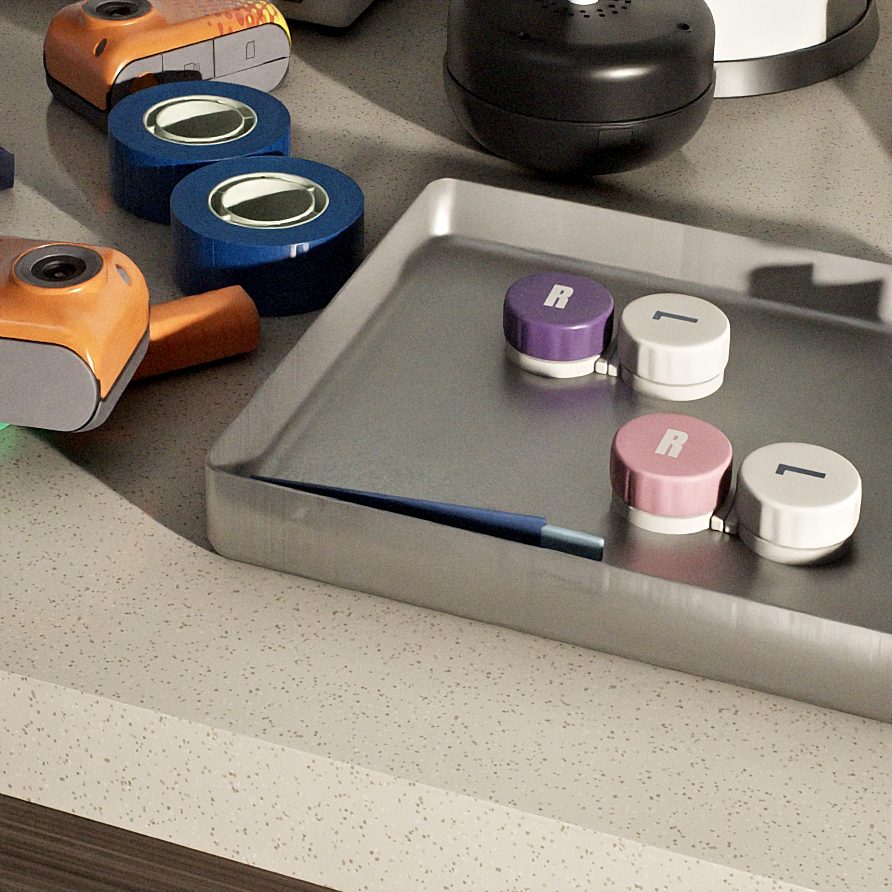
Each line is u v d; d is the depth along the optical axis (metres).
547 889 0.534
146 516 0.620
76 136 0.807
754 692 0.567
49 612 0.584
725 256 0.712
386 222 0.762
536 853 0.532
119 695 0.558
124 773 0.564
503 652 0.576
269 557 0.597
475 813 0.533
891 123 0.837
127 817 0.568
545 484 0.630
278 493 0.589
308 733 0.549
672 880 0.522
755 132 0.827
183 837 0.565
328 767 0.542
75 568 0.600
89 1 0.819
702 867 0.518
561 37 0.769
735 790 0.537
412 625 0.584
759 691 0.567
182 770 0.557
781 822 0.528
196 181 0.733
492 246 0.736
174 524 0.617
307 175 0.739
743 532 0.610
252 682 0.564
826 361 0.689
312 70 0.859
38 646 0.572
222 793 0.556
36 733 0.568
